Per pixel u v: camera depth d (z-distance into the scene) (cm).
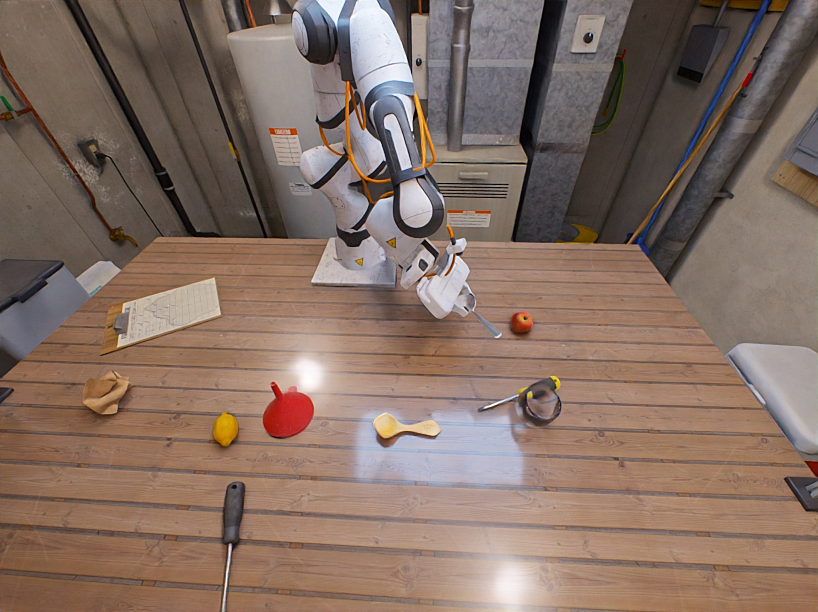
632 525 61.6
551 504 64.4
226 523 60.3
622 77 199.8
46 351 93.4
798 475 67.4
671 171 197.3
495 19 147.3
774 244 135.3
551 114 160.8
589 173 247.9
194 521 62.9
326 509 64.2
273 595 55.1
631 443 72.8
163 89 227.1
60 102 170.3
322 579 56.5
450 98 161.0
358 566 57.8
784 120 132.6
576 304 104.8
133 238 215.8
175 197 240.5
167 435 75.3
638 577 56.2
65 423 77.6
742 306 148.7
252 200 209.4
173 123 241.9
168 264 122.8
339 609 53.7
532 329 97.3
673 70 197.9
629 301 105.5
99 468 70.1
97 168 190.8
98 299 109.2
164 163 238.1
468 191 179.9
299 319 101.4
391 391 82.9
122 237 200.6
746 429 74.6
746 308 146.7
